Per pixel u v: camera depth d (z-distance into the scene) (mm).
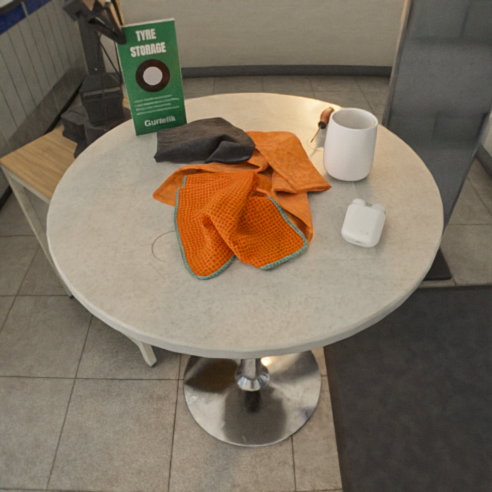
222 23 2530
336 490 978
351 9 2469
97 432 1090
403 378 1190
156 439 1079
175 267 536
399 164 699
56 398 1160
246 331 465
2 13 1667
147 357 1179
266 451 1055
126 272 531
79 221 605
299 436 1083
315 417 1120
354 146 603
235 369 1201
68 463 1027
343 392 1166
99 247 564
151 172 690
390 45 2637
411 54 1026
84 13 579
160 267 536
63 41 2337
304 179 630
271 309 487
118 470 1017
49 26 2154
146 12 2459
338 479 997
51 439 1072
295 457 1042
